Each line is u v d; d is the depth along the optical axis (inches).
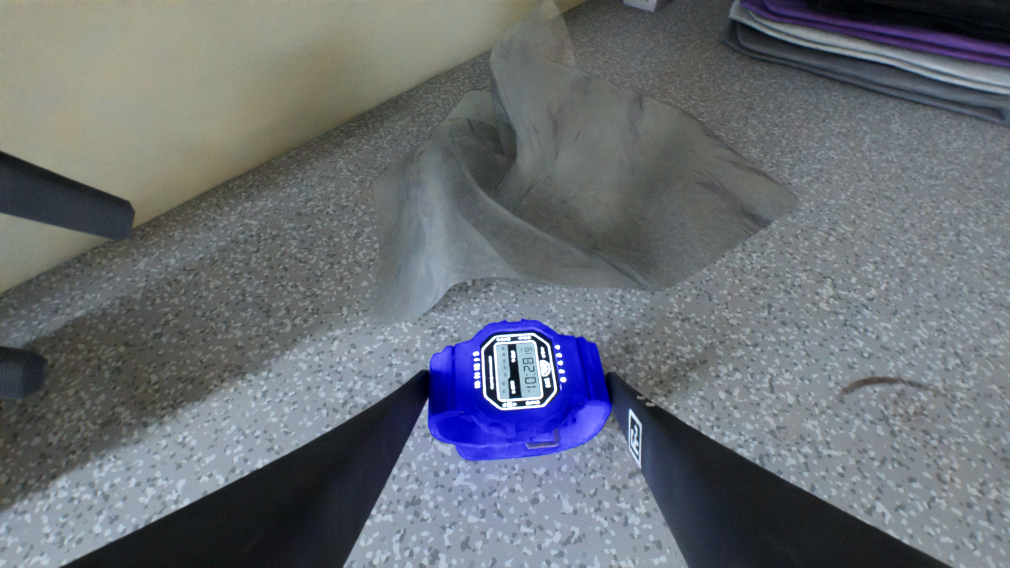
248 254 11.17
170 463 7.92
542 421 5.56
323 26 13.05
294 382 8.93
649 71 17.55
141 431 8.29
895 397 8.76
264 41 12.04
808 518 2.74
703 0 22.42
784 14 16.38
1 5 8.34
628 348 9.45
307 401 8.67
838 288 10.52
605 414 6.51
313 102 14.02
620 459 7.98
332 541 3.21
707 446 3.83
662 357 9.31
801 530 2.61
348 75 14.48
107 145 10.59
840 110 15.66
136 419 8.44
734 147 14.22
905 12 14.56
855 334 9.70
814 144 14.33
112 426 8.35
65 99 9.63
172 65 10.76
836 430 8.33
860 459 8.00
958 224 11.93
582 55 18.45
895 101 16.05
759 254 11.22
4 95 8.93
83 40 9.39
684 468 3.58
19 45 8.75
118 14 9.59
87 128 10.15
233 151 12.89
